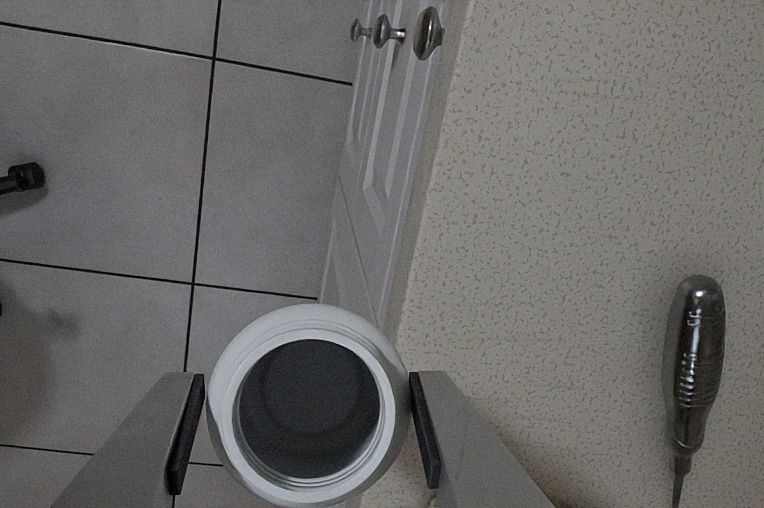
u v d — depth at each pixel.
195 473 1.405
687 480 0.373
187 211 1.192
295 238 1.237
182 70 1.102
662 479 0.370
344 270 0.804
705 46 0.280
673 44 0.278
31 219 1.161
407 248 0.315
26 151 1.117
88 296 1.228
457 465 0.121
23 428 1.313
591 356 0.332
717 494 0.381
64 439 1.334
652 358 0.337
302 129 1.163
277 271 1.257
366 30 0.863
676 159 0.298
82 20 1.052
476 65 0.271
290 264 1.255
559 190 0.296
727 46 0.281
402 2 0.628
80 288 1.220
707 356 0.305
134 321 1.258
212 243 1.220
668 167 0.299
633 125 0.289
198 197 1.185
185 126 1.136
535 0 0.264
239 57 1.106
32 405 1.297
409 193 0.467
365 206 0.691
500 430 0.342
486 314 0.315
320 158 1.186
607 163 0.294
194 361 1.306
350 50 1.124
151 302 1.248
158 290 1.241
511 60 0.272
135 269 1.220
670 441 0.343
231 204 1.197
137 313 1.253
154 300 1.247
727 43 0.280
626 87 0.282
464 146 0.283
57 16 1.045
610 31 0.272
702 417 0.326
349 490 0.127
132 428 0.126
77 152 1.129
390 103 0.618
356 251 0.718
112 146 1.133
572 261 0.310
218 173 1.173
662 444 0.360
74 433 1.332
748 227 0.316
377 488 0.346
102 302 1.236
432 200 0.290
